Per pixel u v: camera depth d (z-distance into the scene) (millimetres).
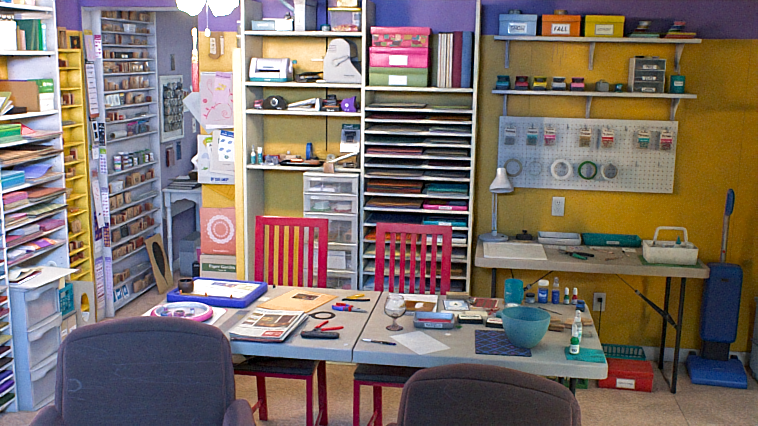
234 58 4580
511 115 4765
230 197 5105
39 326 4049
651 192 4728
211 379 2631
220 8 3579
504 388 2583
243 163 4683
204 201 5145
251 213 4827
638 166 4686
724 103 4577
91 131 5204
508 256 4336
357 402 3429
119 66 5544
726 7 4482
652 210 4746
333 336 3039
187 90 6867
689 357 4722
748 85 4540
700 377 4529
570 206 4812
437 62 4772
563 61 4665
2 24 3808
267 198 5080
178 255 6835
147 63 5961
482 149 4827
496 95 4757
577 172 4770
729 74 4544
